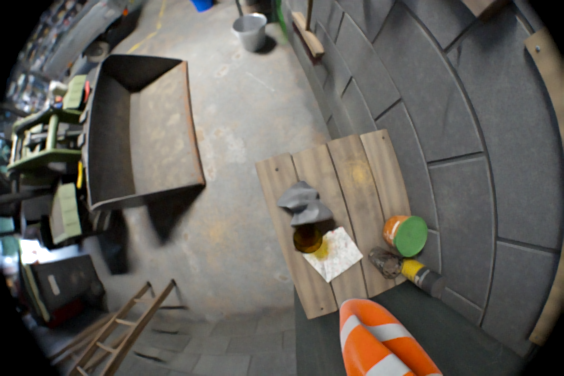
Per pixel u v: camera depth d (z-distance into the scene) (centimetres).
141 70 102.1
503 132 14.7
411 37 26.1
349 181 52.7
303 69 122.2
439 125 31.0
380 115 55.3
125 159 104.4
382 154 53.0
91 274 107.1
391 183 52.7
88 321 80.1
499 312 13.6
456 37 15.5
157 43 127.1
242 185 120.9
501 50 8.2
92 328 66.5
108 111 85.8
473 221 26.1
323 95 104.2
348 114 80.4
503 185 17.0
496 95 13.6
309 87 123.3
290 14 91.1
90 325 74.3
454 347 17.9
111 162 88.3
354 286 51.5
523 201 12.3
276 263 118.9
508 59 7.9
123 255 118.8
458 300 29.7
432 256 43.6
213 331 103.7
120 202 76.0
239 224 119.9
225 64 124.5
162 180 117.2
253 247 119.3
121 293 117.0
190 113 119.6
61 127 54.5
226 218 120.1
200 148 121.9
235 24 102.5
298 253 52.0
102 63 66.4
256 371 61.4
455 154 28.7
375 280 51.5
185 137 118.3
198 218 120.1
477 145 21.8
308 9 50.6
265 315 117.2
